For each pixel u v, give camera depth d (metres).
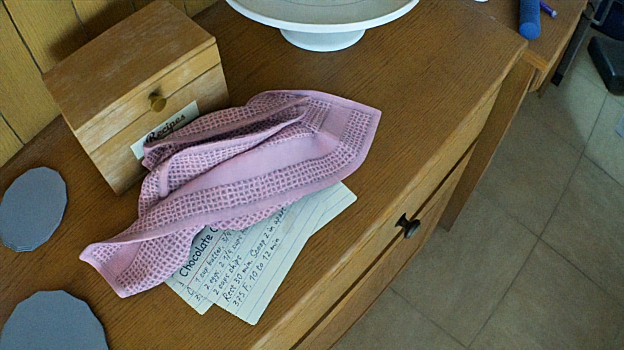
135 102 0.425
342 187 0.491
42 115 0.545
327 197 0.485
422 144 0.519
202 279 0.439
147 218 0.448
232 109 0.499
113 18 0.550
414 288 1.244
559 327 1.133
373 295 0.969
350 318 0.908
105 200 0.494
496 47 0.611
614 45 1.675
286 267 0.444
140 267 0.437
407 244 0.866
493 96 0.643
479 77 0.577
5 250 0.459
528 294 1.203
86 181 0.509
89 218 0.482
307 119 0.514
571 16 0.756
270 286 0.433
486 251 1.291
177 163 0.454
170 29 0.460
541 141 1.504
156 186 0.460
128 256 0.451
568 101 1.609
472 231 1.330
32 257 0.455
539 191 1.392
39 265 0.449
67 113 0.403
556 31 0.726
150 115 0.453
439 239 1.323
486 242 1.307
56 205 0.485
